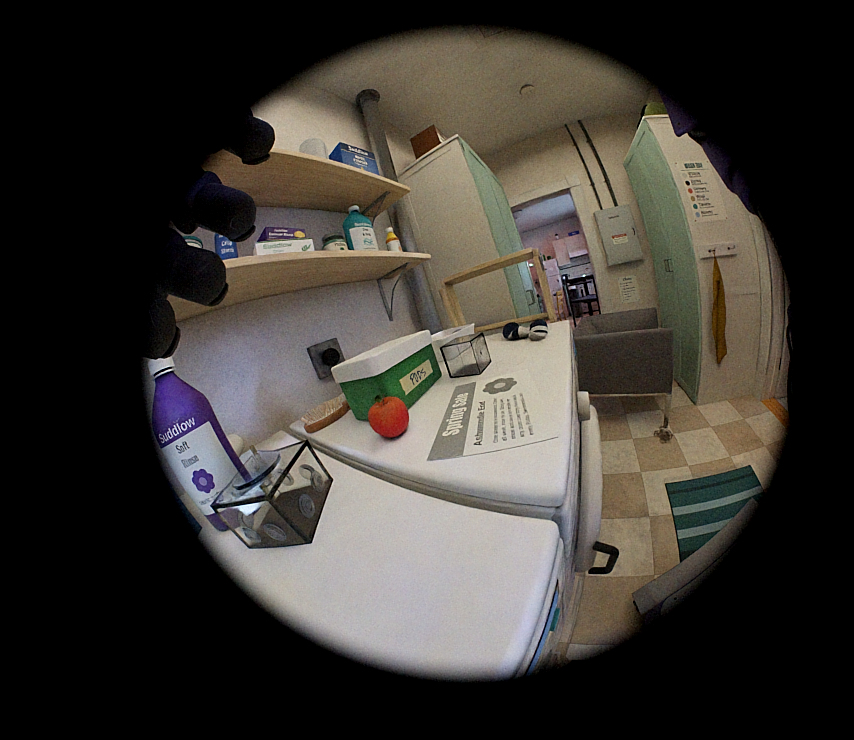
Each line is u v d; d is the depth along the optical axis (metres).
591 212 1.711
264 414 0.466
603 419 1.459
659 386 1.040
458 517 0.142
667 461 0.860
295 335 0.594
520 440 0.212
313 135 0.583
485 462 0.197
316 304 0.672
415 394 0.403
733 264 0.703
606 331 1.605
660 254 1.307
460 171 0.926
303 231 0.475
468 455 0.214
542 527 0.114
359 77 0.563
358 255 0.567
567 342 0.477
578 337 1.304
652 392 1.080
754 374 0.769
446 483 0.191
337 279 0.692
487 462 0.197
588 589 0.475
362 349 0.836
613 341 1.154
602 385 1.285
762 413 0.619
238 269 0.285
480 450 0.216
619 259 1.689
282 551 0.109
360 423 0.374
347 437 0.328
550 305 0.722
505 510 0.168
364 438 0.311
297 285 0.557
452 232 1.079
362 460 0.267
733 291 0.753
